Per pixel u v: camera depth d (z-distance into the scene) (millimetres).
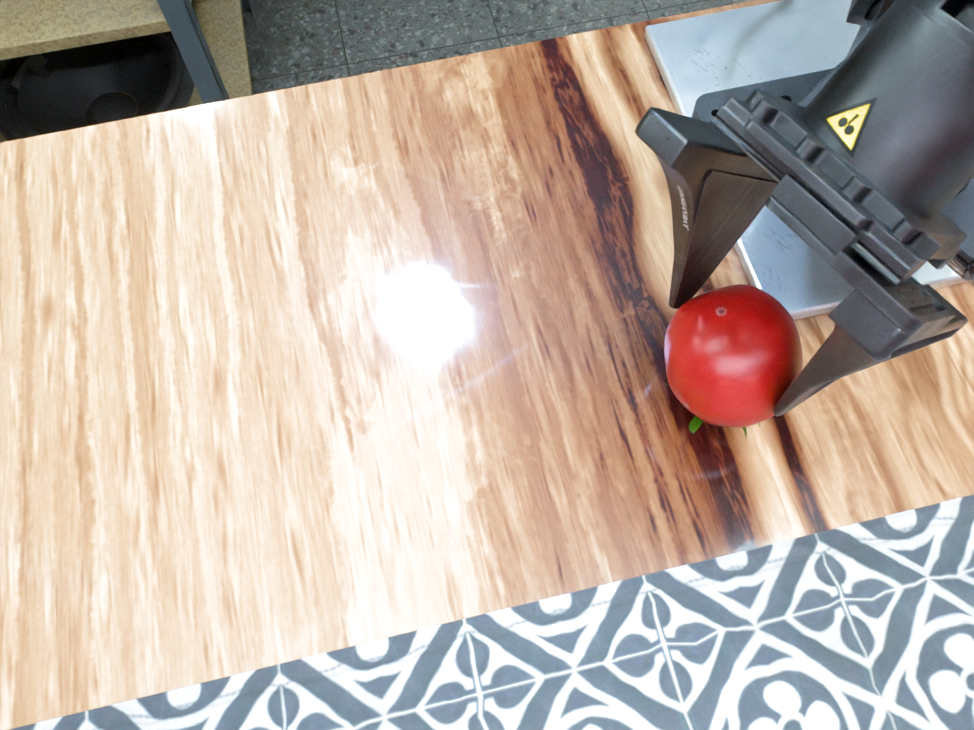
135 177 488
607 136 494
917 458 407
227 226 472
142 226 473
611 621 377
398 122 501
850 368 304
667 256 458
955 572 383
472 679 368
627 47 523
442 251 462
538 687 366
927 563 385
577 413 420
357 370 433
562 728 359
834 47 507
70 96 1381
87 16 1054
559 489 404
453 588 385
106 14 1055
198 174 488
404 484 406
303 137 498
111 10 1058
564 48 523
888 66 269
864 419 416
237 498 405
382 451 414
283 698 366
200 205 478
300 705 365
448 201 476
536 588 384
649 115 296
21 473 413
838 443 411
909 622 374
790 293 436
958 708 359
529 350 436
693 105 491
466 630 376
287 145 495
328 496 405
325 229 470
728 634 373
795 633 373
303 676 370
